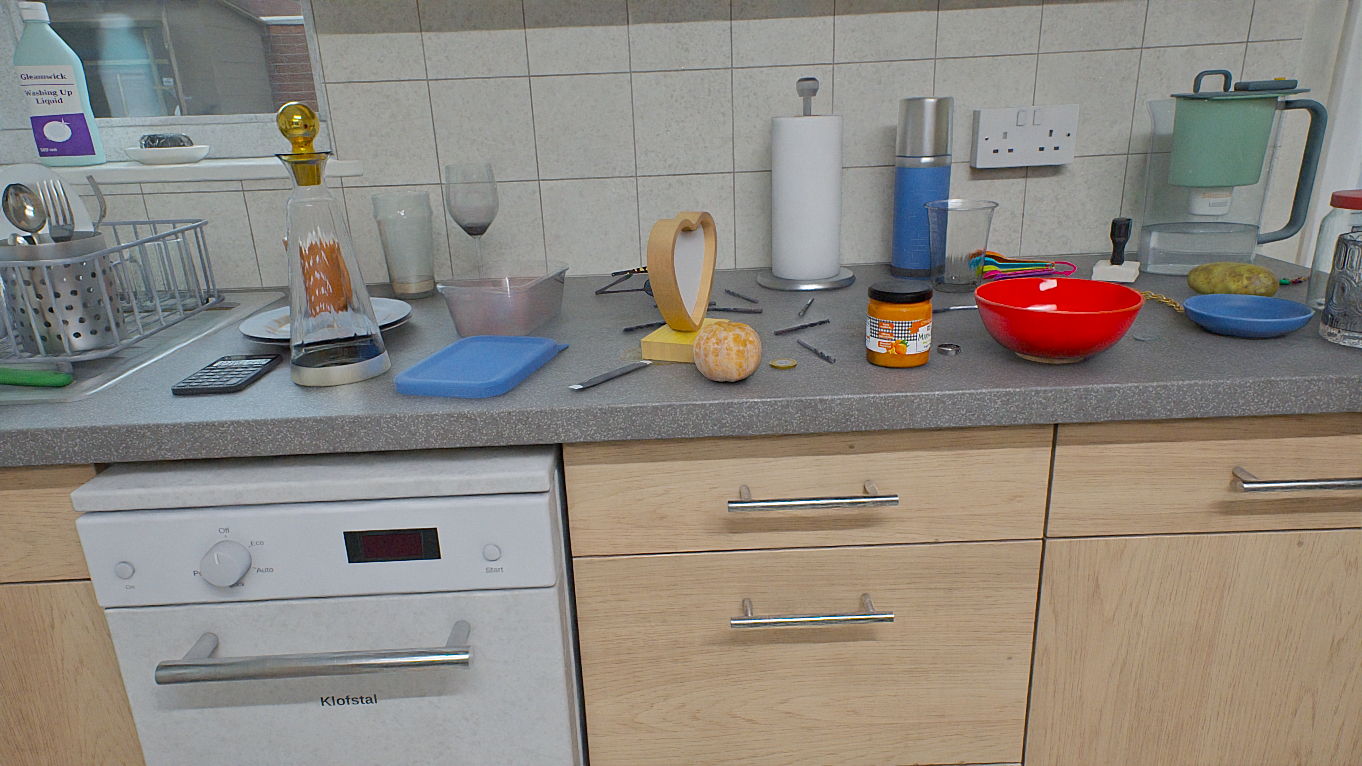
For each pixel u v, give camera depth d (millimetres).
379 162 1349
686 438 880
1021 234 1397
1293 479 861
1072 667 972
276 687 900
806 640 958
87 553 844
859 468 893
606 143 1344
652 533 914
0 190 1091
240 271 1400
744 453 886
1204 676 977
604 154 1349
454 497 843
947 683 977
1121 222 1186
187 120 1468
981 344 964
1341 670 976
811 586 936
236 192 1361
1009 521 914
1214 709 991
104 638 944
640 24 1291
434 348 1036
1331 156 1356
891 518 911
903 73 1317
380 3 1278
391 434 832
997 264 1302
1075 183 1373
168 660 834
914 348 885
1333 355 881
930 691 980
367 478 834
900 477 897
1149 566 933
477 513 836
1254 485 857
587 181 1362
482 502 834
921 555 926
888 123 1340
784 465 891
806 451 886
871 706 986
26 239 1042
